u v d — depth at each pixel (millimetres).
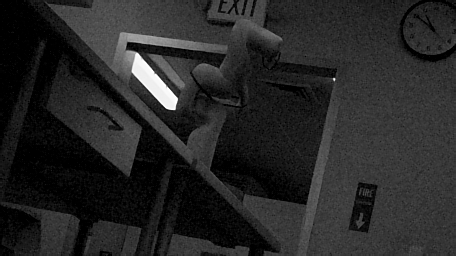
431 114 5979
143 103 2966
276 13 6271
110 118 2744
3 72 2560
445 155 5902
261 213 10487
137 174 3535
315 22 6276
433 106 5988
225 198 3713
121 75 6508
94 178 3861
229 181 11449
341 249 5898
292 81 8722
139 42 6494
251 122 10055
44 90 2526
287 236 10370
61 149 2951
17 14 2390
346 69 6155
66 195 4288
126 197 4053
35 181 4041
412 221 5849
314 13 6292
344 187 5983
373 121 6043
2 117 2759
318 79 8527
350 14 6240
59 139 2846
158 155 3329
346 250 5890
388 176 5944
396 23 6163
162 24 6494
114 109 2856
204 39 6406
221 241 4336
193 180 3541
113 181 3836
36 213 6293
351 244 5892
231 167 11814
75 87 2633
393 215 5881
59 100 2568
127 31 6536
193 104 3898
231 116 4149
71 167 3054
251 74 8785
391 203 5901
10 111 2449
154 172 3541
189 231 4418
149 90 9476
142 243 3269
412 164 5931
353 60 6163
